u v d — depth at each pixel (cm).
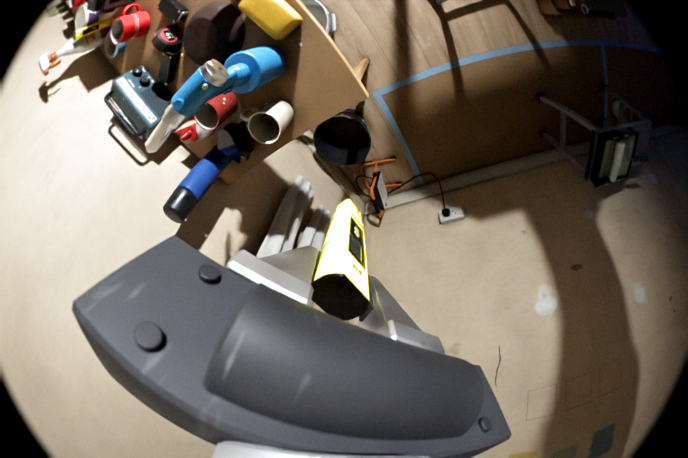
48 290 13.4
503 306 72.7
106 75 26.1
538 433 28.3
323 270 10.1
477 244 98.2
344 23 70.5
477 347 69.5
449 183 132.1
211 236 61.5
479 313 78.1
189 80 16.3
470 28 57.8
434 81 87.4
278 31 26.4
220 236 64.4
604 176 47.2
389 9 61.0
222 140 46.0
